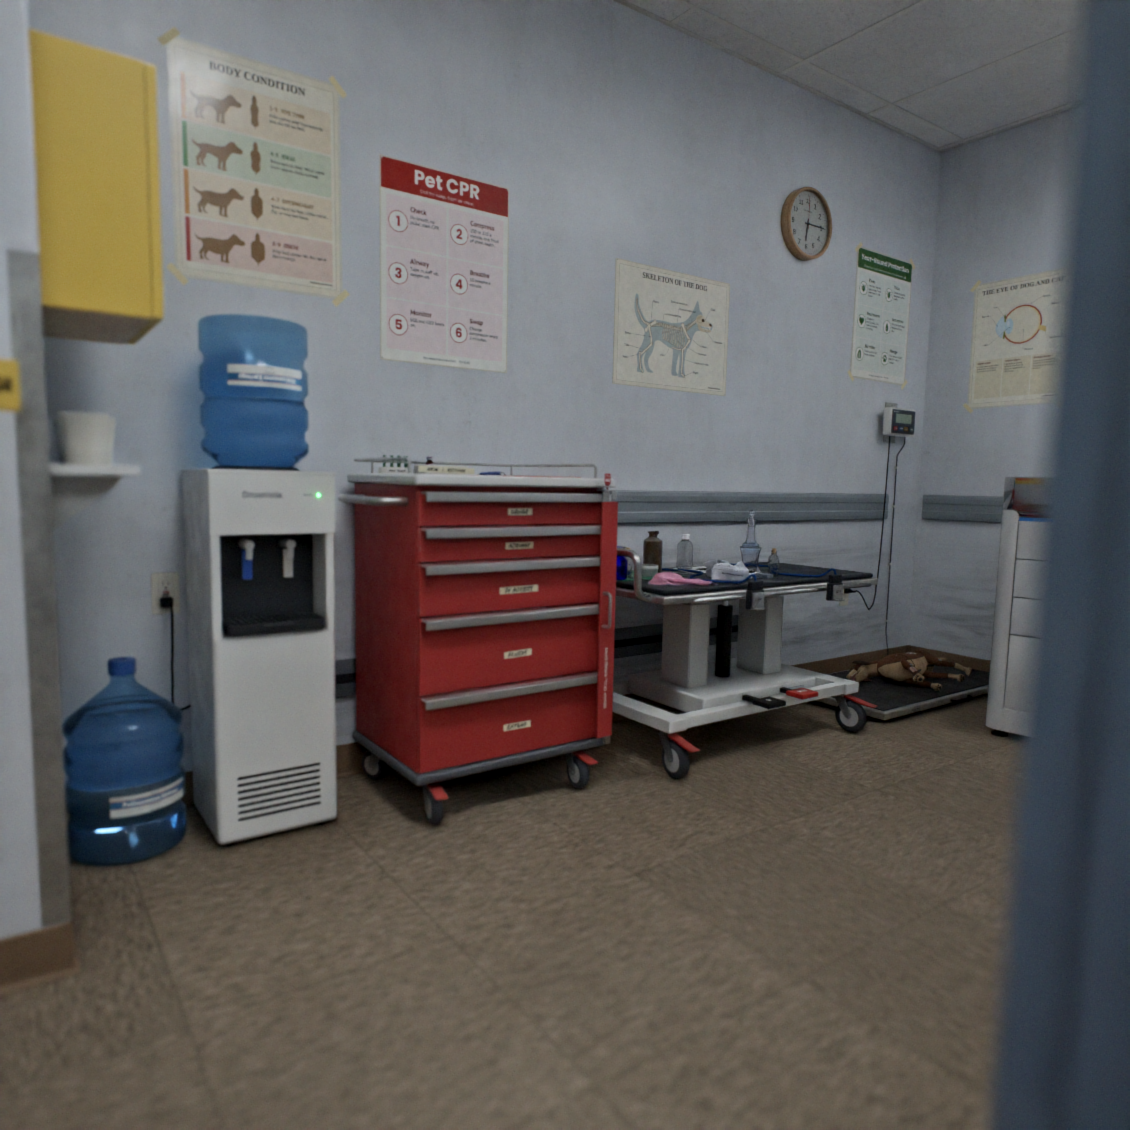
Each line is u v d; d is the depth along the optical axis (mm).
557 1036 1379
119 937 1647
